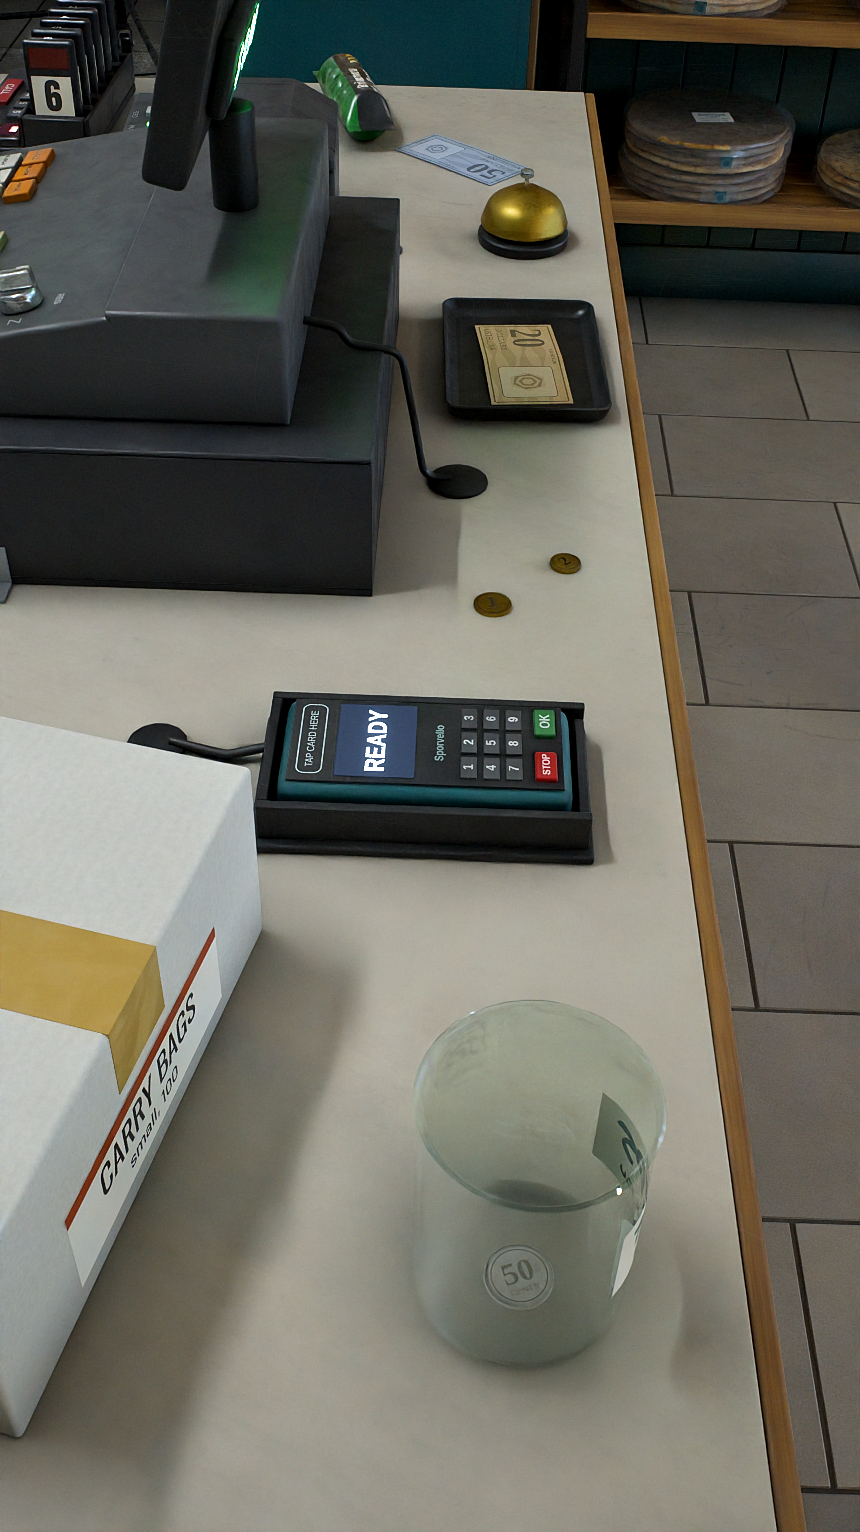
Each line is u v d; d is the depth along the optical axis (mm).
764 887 2086
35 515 974
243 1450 594
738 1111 717
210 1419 603
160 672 947
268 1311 637
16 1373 574
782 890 2082
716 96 3059
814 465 2905
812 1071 1860
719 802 2209
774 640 2497
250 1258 655
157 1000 649
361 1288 646
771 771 2261
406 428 1174
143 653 961
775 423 3020
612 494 1111
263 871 824
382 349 1044
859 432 3003
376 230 1193
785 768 2266
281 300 934
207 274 958
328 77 1643
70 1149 584
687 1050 743
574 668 960
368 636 979
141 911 648
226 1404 607
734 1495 585
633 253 3352
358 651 968
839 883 2095
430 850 831
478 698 936
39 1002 610
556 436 1170
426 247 1419
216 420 964
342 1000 760
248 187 1022
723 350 3243
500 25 2614
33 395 955
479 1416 606
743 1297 647
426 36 2630
